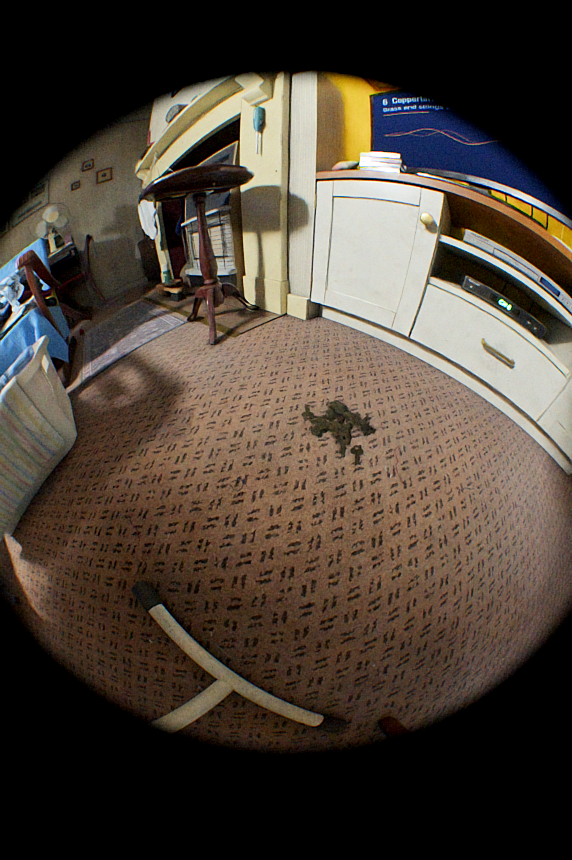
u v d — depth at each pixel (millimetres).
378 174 217
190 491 286
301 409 403
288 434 364
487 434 358
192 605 170
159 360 531
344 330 644
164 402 414
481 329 321
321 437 360
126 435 349
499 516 225
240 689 73
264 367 494
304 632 156
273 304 694
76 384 479
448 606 147
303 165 282
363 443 351
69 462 285
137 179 730
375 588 193
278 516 268
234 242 578
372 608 173
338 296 556
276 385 450
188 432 361
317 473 314
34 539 130
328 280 547
